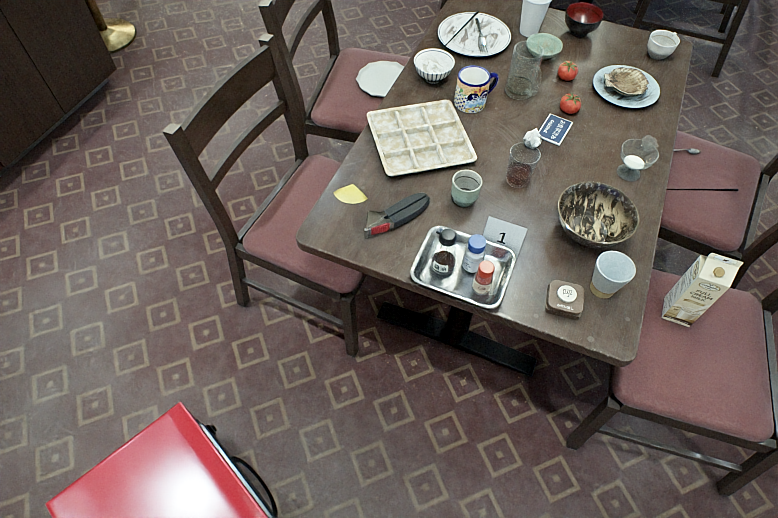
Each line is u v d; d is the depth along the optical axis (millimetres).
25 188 2293
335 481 1669
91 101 2602
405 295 2042
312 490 1653
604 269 1214
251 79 1527
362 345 1924
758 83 2779
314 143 2479
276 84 1632
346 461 1702
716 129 2584
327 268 1571
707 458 1541
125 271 2075
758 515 1644
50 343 1905
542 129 1508
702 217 1703
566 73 1606
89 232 2174
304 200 1707
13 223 2190
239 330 1946
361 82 2020
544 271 1253
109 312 1976
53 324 1945
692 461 1726
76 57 2377
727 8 2915
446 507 1635
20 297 2004
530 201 1370
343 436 1745
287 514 1615
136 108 2582
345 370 1870
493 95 1594
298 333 1945
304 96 2657
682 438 1766
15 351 1886
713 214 1710
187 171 1411
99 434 1734
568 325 1176
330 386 1837
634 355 1140
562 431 1769
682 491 1676
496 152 1464
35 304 1989
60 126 2503
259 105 2614
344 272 1565
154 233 2178
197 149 1410
